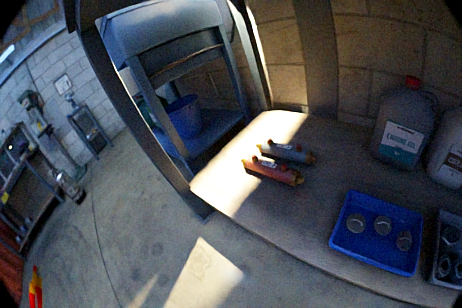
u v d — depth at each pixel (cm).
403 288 14.5
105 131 218.0
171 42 51.1
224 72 94.8
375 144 40.3
